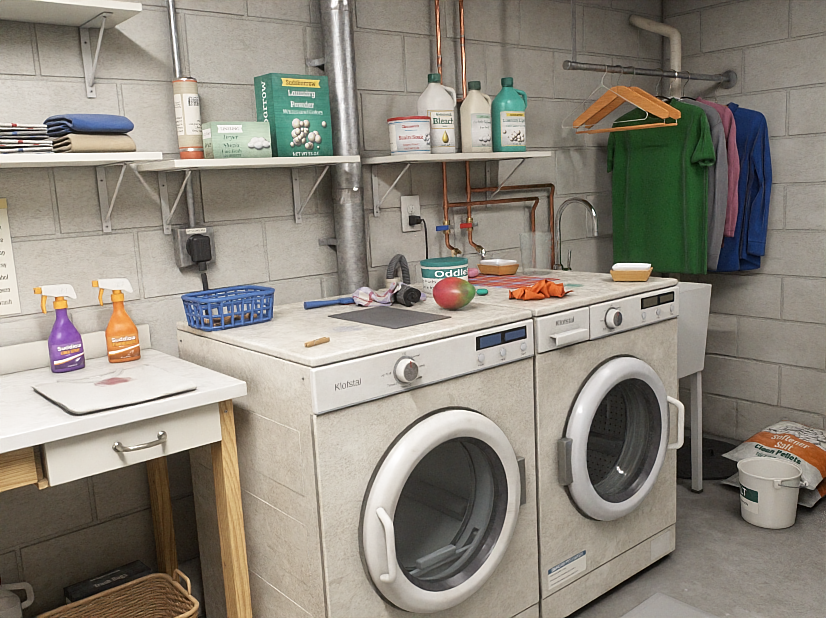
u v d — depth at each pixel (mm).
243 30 2312
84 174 2059
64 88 2007
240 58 2315
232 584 1846
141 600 2022
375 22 2618
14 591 2044
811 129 3238
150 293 2205
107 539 2192
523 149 2833
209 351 1971
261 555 1908
